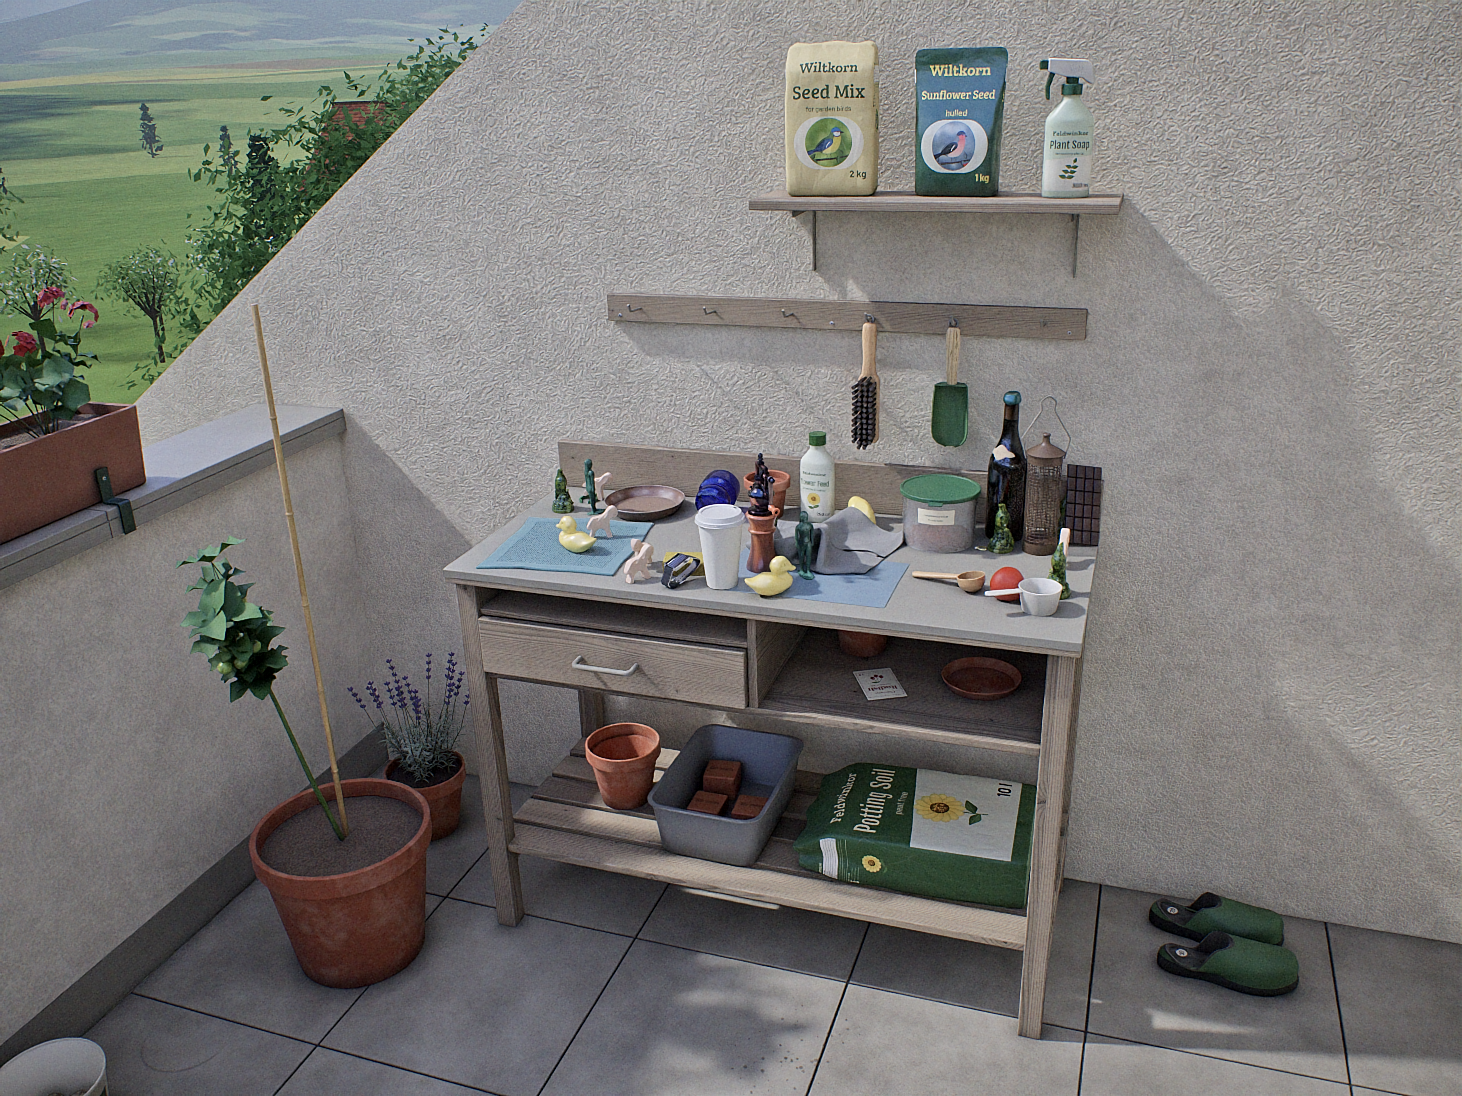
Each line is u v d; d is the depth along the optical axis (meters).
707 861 2.568
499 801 2.591
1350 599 2.386
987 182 2.208
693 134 2.481
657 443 2.765
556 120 2.565
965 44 2.251
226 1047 2.394
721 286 2.580
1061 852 2.559
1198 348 2.311
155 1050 2.390
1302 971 2.506
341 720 3.178
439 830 3.022
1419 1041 2.313
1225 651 2.507
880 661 2.465
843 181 2.287
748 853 2.528
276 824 2.614
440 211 2.732
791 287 2.530
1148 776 2.666
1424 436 2.234
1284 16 2.067
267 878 2.417
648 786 2.758
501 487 2.948
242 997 2.527
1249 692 2.522
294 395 3.053
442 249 2.765
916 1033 2.384
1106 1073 2.272
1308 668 2.463
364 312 2.895
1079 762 2.708
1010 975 2.527
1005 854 2.367
